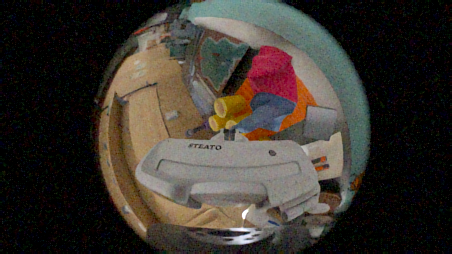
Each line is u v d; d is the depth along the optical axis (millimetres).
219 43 220
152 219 158
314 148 188
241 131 142
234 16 454
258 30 130
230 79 339
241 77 295
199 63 372
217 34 193
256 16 328
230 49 211
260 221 303
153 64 669
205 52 297
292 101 196
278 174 56
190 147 80
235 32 180
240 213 523
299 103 185
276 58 147
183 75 723
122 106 314
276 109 237
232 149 81
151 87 578
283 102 219
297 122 216
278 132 286
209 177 55
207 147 81
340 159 101
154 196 291
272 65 159
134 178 253
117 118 242
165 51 922
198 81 545
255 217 338
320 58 270
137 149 350
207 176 56
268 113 182
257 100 278
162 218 227
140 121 424
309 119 163
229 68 263
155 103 548
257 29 129
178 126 619
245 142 91
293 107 202
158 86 631
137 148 352
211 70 334
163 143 80
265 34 129
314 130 160
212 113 583
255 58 182
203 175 56
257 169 62
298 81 157
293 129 235
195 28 256
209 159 68
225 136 129
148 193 274
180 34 254
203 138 691
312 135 169
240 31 166
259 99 270
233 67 249
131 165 275
